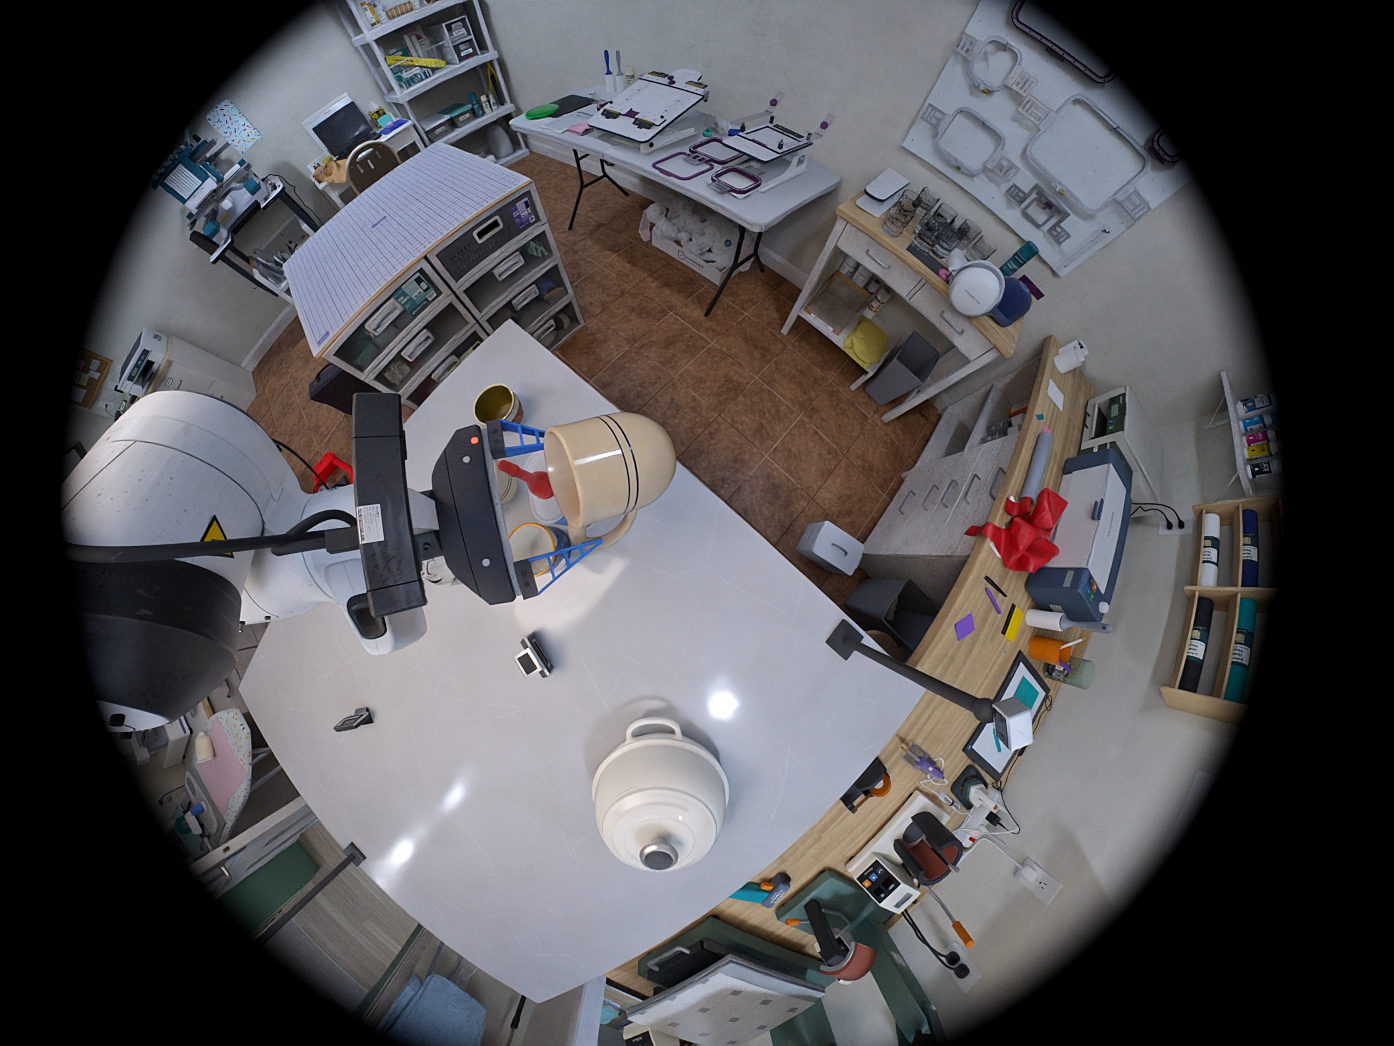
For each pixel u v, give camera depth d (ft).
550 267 3.762
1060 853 0.935
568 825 1.421
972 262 2.154
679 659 1.637
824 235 4.307
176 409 0.203
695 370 5.175
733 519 1.778
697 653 1.645
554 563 1.465
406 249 2.344
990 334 2.569
